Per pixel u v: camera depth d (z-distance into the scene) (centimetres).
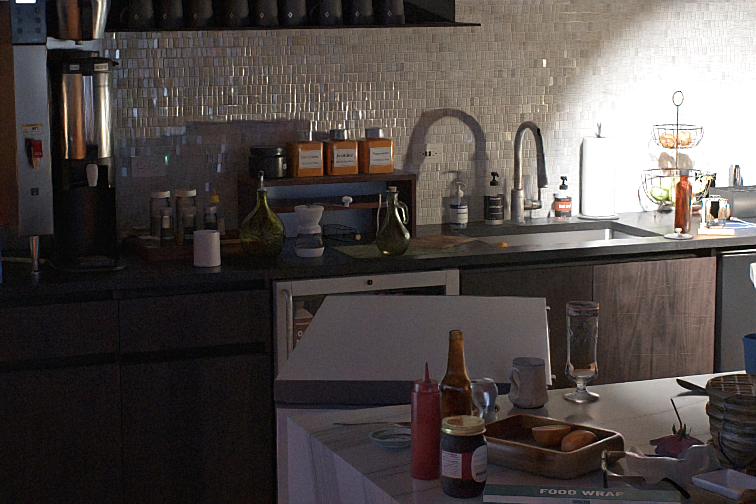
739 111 632.6
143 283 491.0
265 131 567.6
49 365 492.3
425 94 586.3
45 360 491.7
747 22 628.2
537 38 598.5
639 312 554.4
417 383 294.2
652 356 558.7
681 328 561.1
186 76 555.1
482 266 537.6
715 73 626.5
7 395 483.6
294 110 570.2
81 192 517.8
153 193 534.6
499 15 591.9
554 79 603.2
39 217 493.1
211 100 559.4
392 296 466.8
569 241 596.4
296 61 567.9
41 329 484.3
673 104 622.1
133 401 497.3
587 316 347.3
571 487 271.1
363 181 554.3
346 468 307.2
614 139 601.4
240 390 508.7
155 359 503.5
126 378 495.5
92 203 518.7
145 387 498.0
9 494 488.1
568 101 606.5
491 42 592.3
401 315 440.4
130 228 556.0
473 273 531.4
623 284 550.7
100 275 494.5
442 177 593.3
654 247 550.5
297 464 334.9
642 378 558.6
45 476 491.1
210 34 555.9
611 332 551.8
